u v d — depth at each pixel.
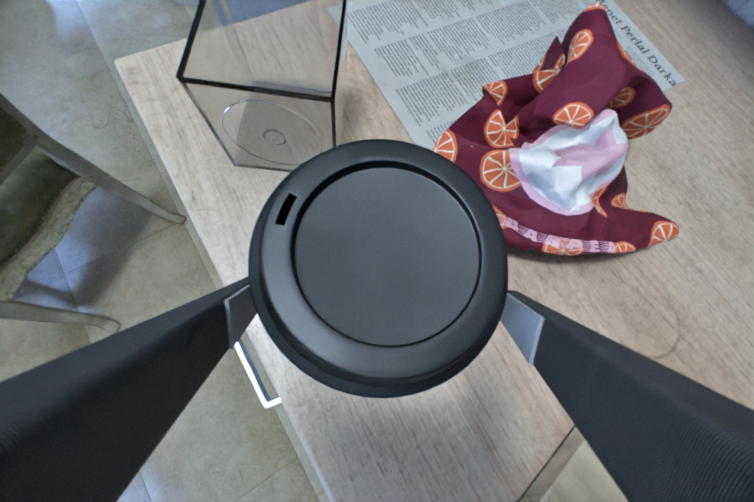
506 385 0.189
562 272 0.215
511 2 0.289
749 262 0.237
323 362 0.072
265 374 0.945
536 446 0.181
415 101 0.242
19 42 1.169
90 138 1.094
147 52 0.226
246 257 0.192
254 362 0.951
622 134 0.185
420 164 0.090
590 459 0.169
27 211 0.625
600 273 0.219
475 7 0.281
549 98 0.200
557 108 0.198
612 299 0.214
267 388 0.935
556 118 0.201
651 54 0.292
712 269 0.231
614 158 0.177
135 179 1.071
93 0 1.266
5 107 0.509
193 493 0.840
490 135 0.203
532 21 0.285
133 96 0.215
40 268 0.954
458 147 0.210
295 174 0.084
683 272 0.228
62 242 0.983
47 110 1.105
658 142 0.262
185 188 0.200
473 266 0.085
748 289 0.230
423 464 0.171
